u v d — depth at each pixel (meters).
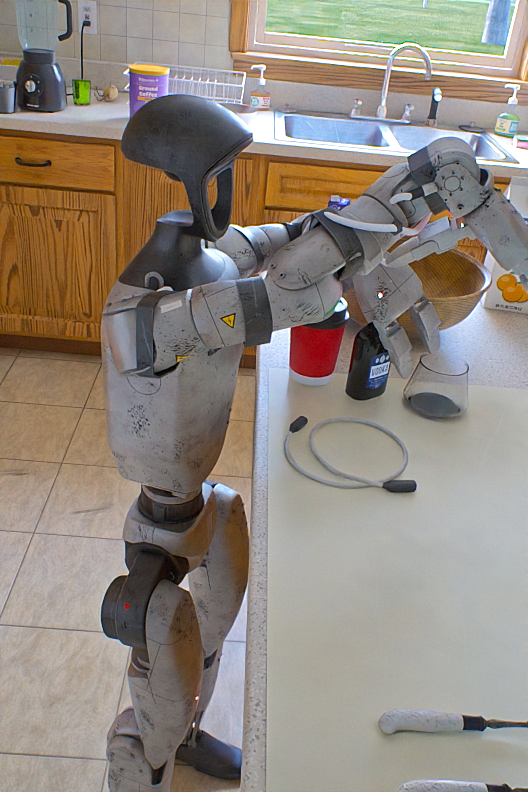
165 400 0.873
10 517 2.142
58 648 1.773
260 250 1.036
